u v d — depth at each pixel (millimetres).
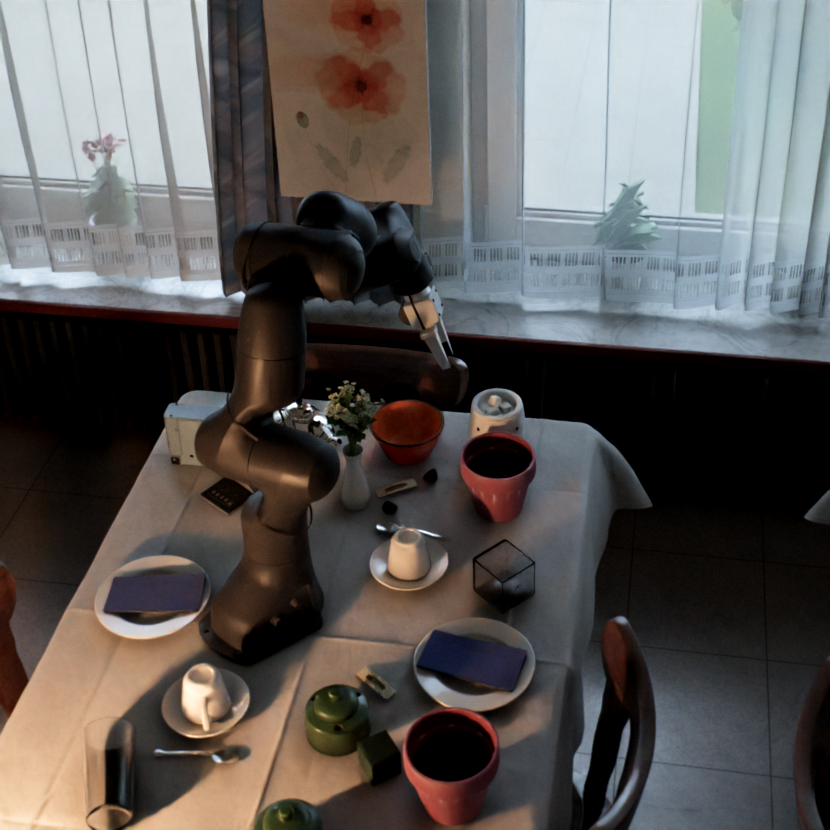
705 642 3380
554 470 2780
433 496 2724
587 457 2813
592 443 2854
